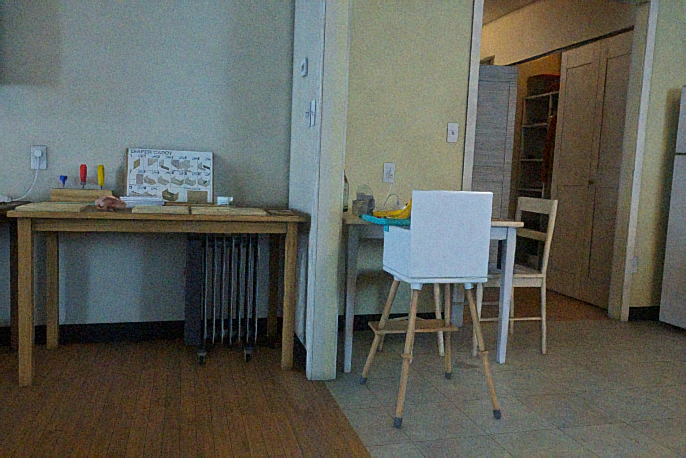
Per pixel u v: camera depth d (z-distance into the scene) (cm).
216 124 304.6
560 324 375.6
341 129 248.0
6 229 282.3
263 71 308.5
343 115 247.6
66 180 287.4
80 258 292.9
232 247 272.1
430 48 333.7
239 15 302.1
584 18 445.0
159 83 294.7
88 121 287.3
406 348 216.6
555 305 431.8
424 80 334.7
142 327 304.6
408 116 334.3
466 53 340.3
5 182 280.1
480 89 540.0
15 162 280.3
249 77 306.8
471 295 226.7
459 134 344.5
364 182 331.0
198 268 267.6
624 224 387.9
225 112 305.2
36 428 201.3
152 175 290.4
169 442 194.5
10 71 275.8
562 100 473.2
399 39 327.9
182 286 272.0
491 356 302.0
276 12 307.2
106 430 201.5
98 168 284.1
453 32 336.6
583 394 254.5
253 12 303.9
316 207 249.0
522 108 574.5
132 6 287.5
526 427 218.1
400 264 223.6
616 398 251.8
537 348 320.1
